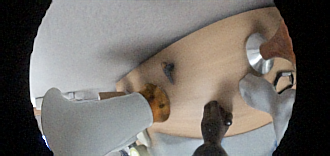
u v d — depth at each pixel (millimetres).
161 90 162
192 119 128
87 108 64
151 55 186
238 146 62
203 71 111
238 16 57
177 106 146
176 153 159
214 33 91
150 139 226
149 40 120
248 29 53
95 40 68
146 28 89
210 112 86
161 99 154
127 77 259
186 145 138
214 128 55
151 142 226
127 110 101
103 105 84
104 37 73
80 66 97
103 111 76
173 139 161
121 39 92
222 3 51
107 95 191
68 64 68
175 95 147
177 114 148
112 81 318
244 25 55
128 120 93
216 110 78
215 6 59
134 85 234
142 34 99
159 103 149
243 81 66
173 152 166
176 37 132
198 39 109
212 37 94
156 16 73
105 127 64
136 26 79
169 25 95
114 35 78
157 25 89
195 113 124
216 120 62
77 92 256
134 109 109
